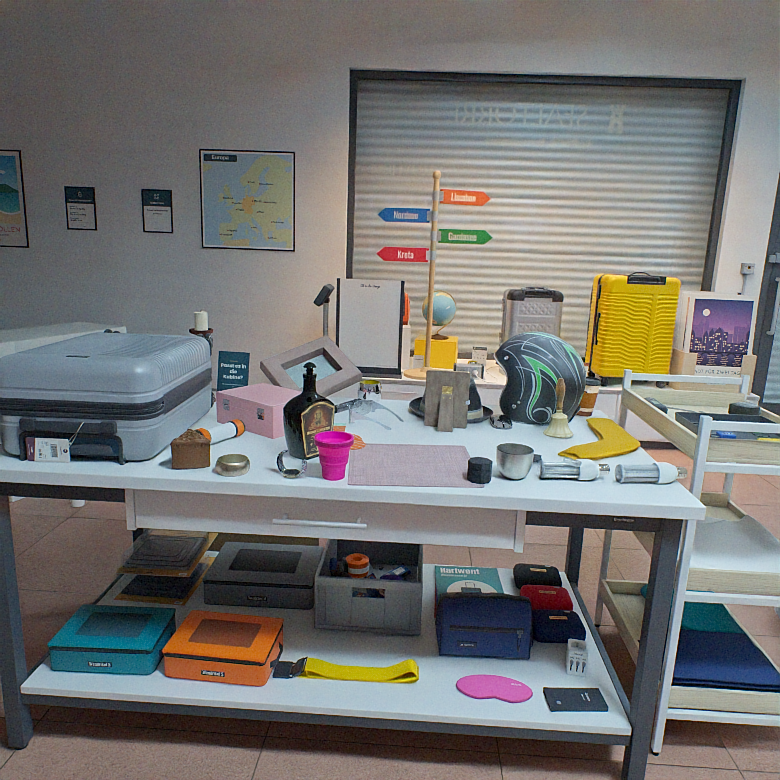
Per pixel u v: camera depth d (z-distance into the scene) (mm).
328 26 4459
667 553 1345
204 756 1553
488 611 1653
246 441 1600
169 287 4925
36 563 2433
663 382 4147
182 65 4565
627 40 4380
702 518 1292
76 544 2594
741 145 4490
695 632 1799
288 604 1869
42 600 2188
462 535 1369
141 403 1375
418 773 1526
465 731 1479
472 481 1363
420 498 1315
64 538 2641
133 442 1391
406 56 4475
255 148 4665
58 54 4592
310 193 4715
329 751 1583
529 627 1655
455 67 4474
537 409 1820
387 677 1578
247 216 4771
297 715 1493
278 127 4624
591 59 4418
